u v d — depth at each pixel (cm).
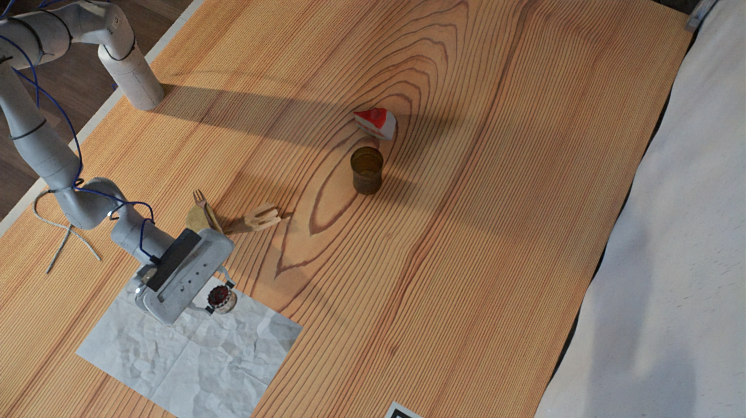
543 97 155.3
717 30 136.6
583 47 161.9
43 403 123.9
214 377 126.2
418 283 134.9
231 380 126.0
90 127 151.0
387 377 126.5
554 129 151.5
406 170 146.4
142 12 263.9
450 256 137.5
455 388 125.7
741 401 51.8
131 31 134.2
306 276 135.4
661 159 128.9
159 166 146.4
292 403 124.3
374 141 149.7
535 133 150.9
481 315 132.1
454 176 145.9
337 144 149.2
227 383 125.8
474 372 127.1
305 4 167.2
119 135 149.8
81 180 103.7
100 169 145.9
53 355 127.9
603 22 165.5
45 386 125.3
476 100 154.8
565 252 138.2
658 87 156.9
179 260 102.2
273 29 163.6
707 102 113.2
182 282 108.9
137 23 261.4
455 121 152.2
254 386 125.6
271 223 138.7
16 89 93.7
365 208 142.2
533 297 133.8
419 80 157.2
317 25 164.3
